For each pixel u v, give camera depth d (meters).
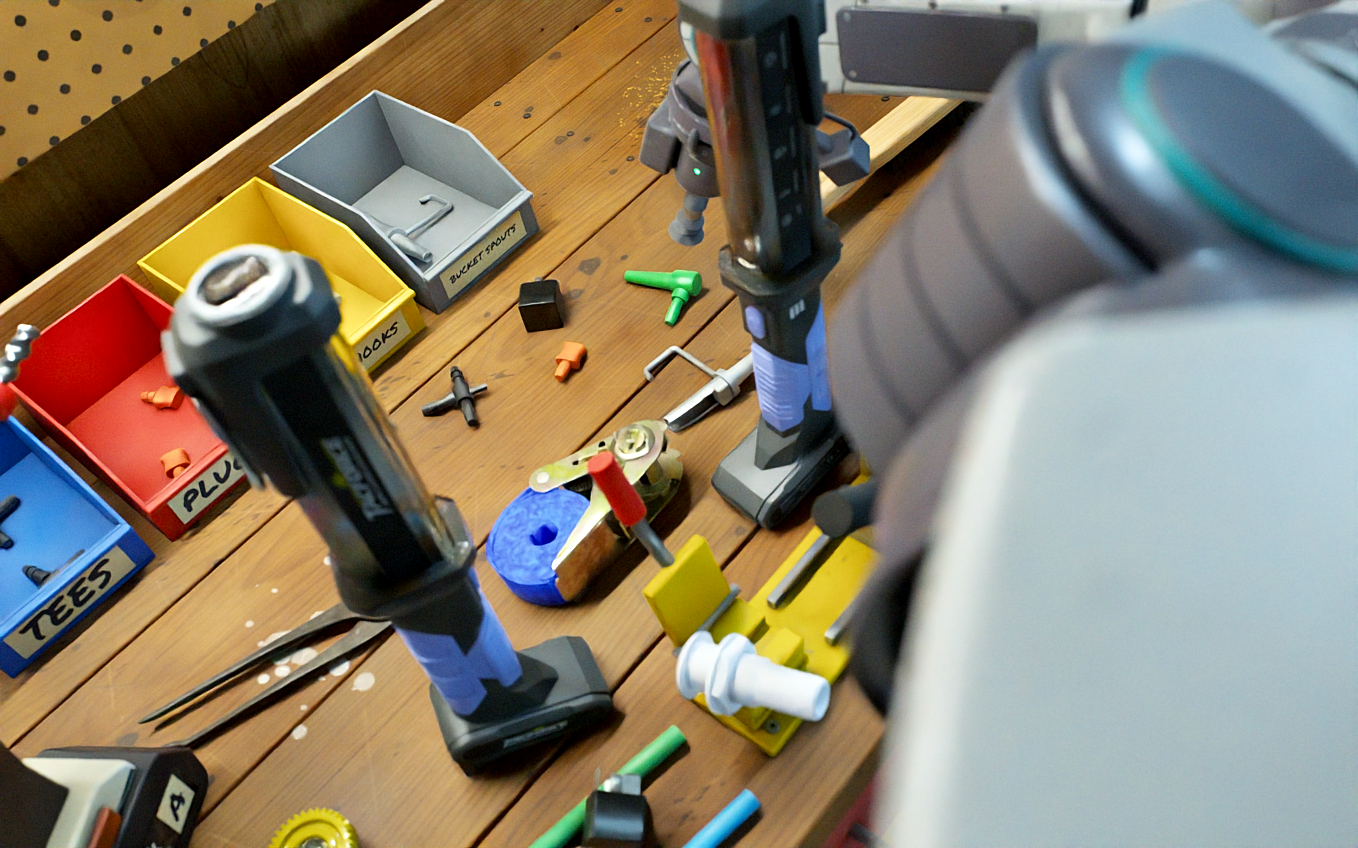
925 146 0.929
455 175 0.966
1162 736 0.119
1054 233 0.219
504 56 1.067
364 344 0.850
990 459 0.145
